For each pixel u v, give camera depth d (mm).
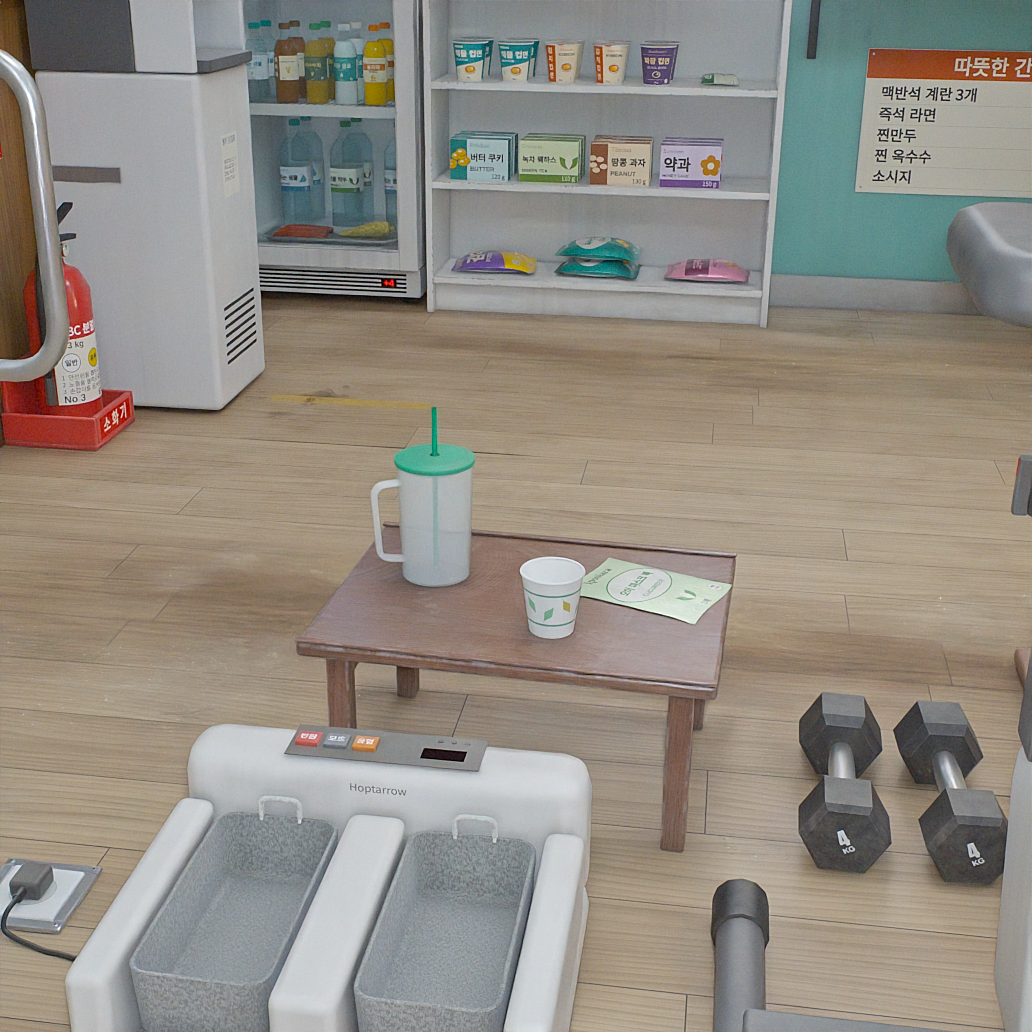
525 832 1411
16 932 1509
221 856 1440
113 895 1568
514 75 3729
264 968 1328
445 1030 1190
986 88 3777
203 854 1391
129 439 2960
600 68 3694
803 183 3945
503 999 1205
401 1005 1185
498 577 1785
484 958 1345
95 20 2818
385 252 3924
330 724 1680
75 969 1208
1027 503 1038
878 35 3772
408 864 1387
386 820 1413
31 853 1638
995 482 2779
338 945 1239
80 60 2853
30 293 2831
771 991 1437
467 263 3957
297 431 3018
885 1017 1404
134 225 2967
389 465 2832
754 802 1748
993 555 2452
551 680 1567
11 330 2921
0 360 1687
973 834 1570
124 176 2930
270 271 4030
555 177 3828
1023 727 1115
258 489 2704
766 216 3909
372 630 1647
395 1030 1198
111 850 1644
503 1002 1209
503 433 3019
